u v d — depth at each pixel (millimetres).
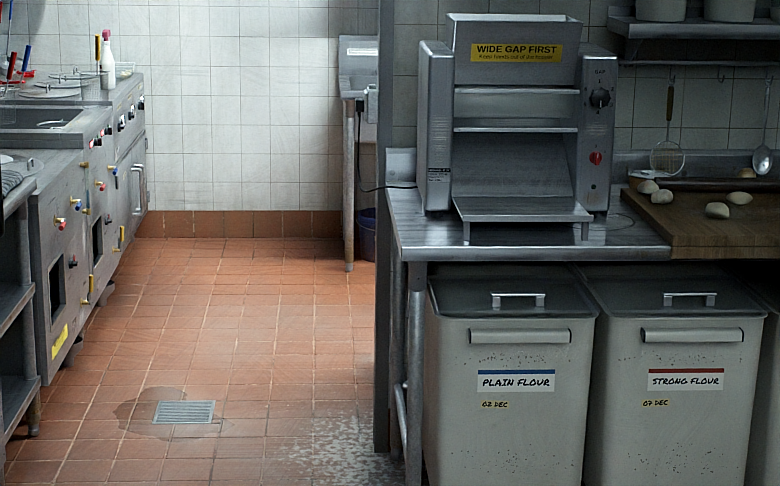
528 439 3187
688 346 3145
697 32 3409
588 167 3242
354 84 6256
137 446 3968
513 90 3181
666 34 3405
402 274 3739
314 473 3797
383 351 3865
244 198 6472
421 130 3362
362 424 4168
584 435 3217
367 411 4277
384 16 3607
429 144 3201
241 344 4921
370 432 4104
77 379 4524
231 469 3816
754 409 3359
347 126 5762
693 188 3469
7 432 3589
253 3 6225
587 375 3160
